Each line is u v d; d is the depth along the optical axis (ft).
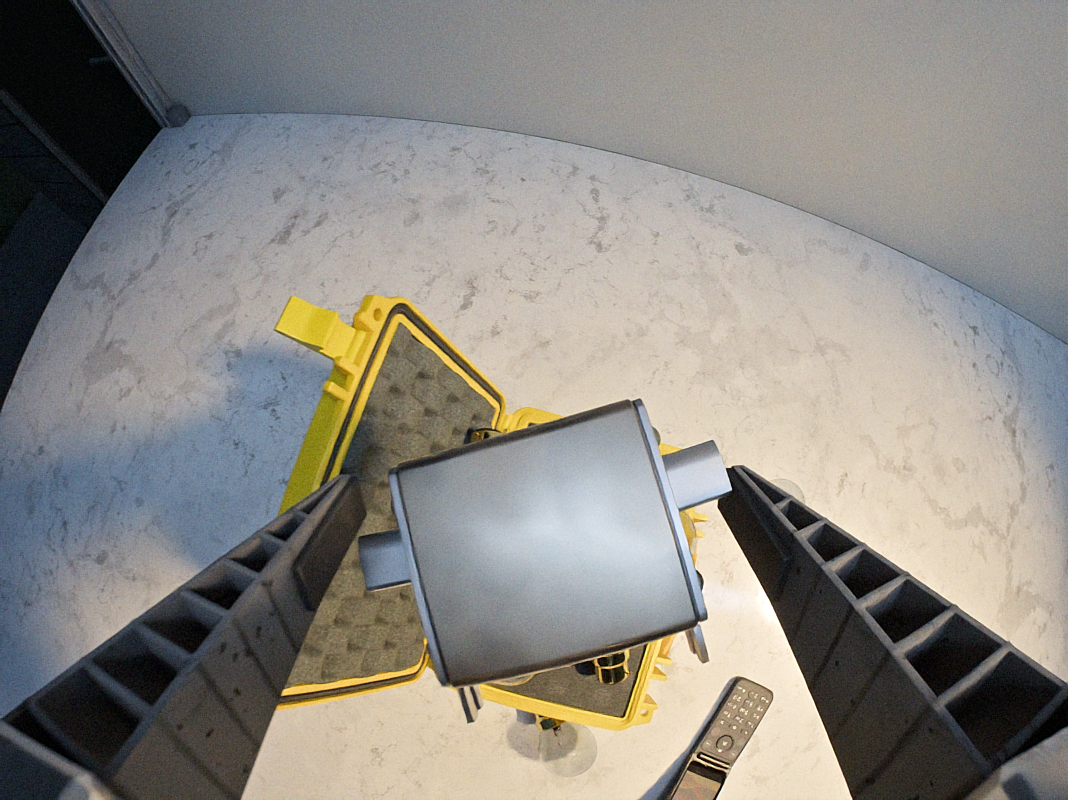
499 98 1.517
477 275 1.452
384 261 1.473
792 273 1.470
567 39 1.214
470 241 1.495
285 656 0.207
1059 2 0.459
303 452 0.654
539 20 1.168
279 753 0.980
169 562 1.148
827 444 1.276
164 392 1.328
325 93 1.623
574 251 1.482
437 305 1.418
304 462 0.646
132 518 1.186
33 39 1.631
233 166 1.660
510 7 1.141
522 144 1.645
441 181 1.584
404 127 1.690
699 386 1.335
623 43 1.177
